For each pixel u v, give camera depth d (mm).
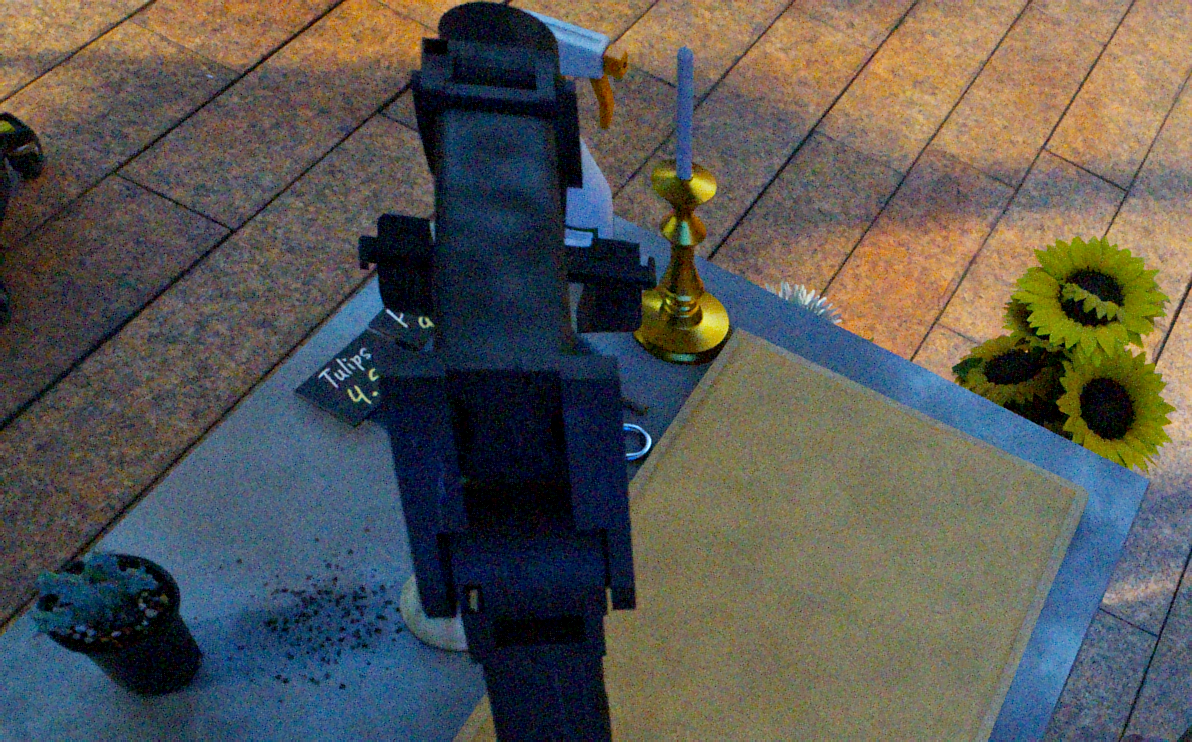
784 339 1089
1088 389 1302
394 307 730
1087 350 1183
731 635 920
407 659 859
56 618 713
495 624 517
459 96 546
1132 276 1214
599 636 526
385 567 884
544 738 575
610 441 471
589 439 468
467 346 460
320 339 953
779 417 1026
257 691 819
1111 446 1301
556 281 495
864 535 996
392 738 831
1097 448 1287
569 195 971
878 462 1035
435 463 454
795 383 1047
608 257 772
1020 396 1340
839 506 1002
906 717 932
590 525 489
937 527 1022
